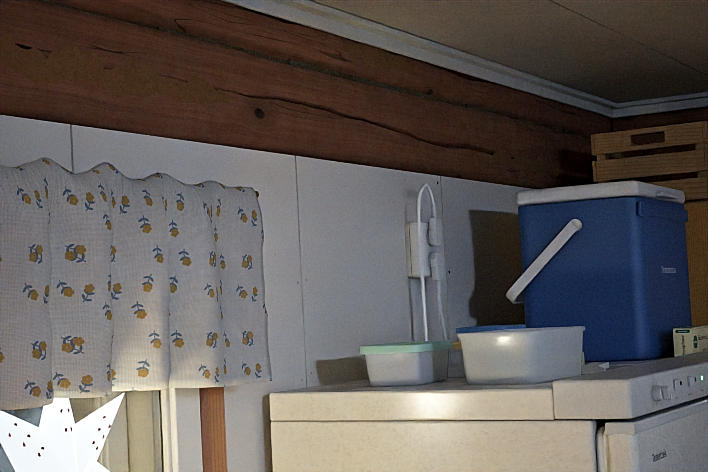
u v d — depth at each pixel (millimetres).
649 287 2704
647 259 2707
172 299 1918
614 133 3343
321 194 2482
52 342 1712
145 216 1821
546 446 1979
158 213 1838
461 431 2051
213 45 2229
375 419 2129
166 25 2128
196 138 2171
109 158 1962
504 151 3260
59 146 1870
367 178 2640
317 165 2477
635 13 2708
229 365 2012
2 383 1608
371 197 2649
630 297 2682
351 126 2606
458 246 2983
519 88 3346
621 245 2694
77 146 1903
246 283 2057
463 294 2987
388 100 2750
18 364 1615
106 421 1811
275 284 2323
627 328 2683
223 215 2028
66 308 1717
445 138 2972
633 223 2688
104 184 1768
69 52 1905
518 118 3389
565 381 1968
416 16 2630
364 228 2614
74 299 1718
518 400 2004
